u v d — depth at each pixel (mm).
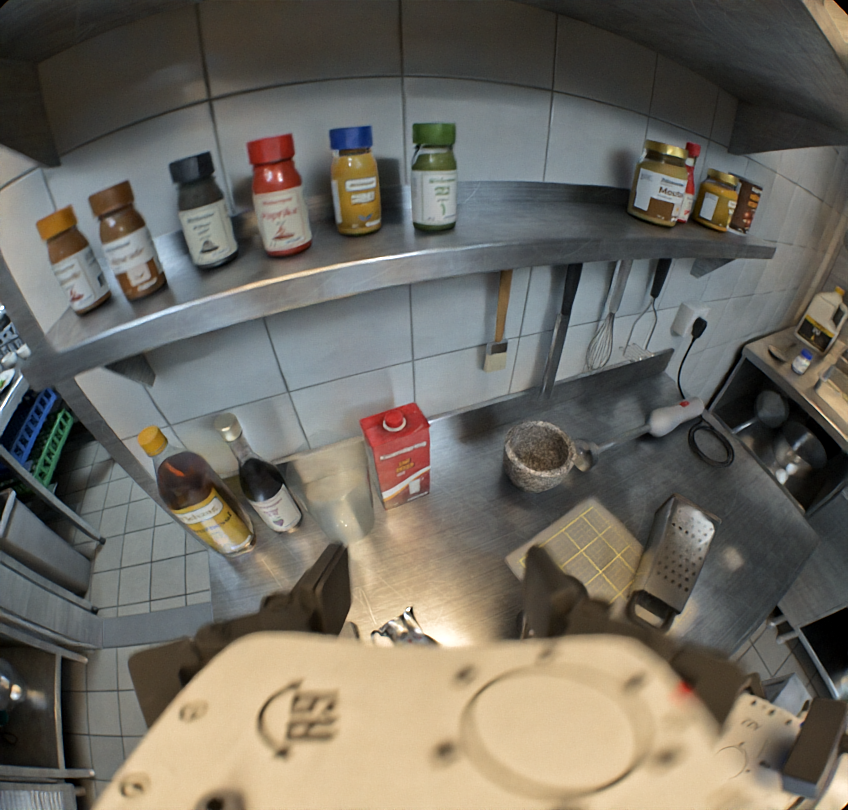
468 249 292
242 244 328
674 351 869
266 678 52
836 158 523
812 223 716
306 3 194
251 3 176
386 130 320
